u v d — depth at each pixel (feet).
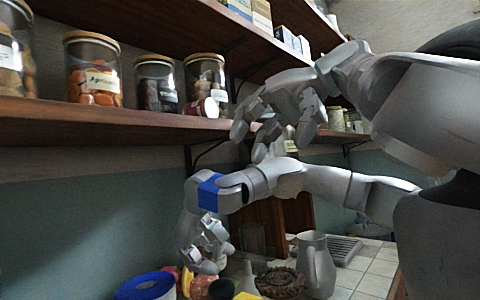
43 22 1.821
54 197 1.722
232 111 3.328
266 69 3.254
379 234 4.354
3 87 1.142
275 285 1.456
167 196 2.399
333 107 5.010
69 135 1.384
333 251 2.437
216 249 1.414
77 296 1.754
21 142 1.460
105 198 1.968
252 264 2.379
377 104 0.734
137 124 1.299
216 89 2.165
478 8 5.257
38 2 1.671
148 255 2.175
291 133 2.762
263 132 1.270
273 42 2.564
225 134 2.056
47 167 1.717
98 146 1.983
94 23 1.926
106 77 1.504
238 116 1.152
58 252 1.702
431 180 5.784
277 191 1.486
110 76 1.526
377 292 1.719
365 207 1.356
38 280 1.613
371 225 4.809
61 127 1.161
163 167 2.412
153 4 1.772
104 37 1.531
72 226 1.778
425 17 5.859
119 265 1.983
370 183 1.454
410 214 1.040
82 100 1.451
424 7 5.874
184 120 1.540
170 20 1.979
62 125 1.122
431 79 0.494
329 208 5.435
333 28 4.290
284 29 3.130
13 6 1.235
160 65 1.911
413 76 0.536
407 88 0.537
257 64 3.034
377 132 0.594
